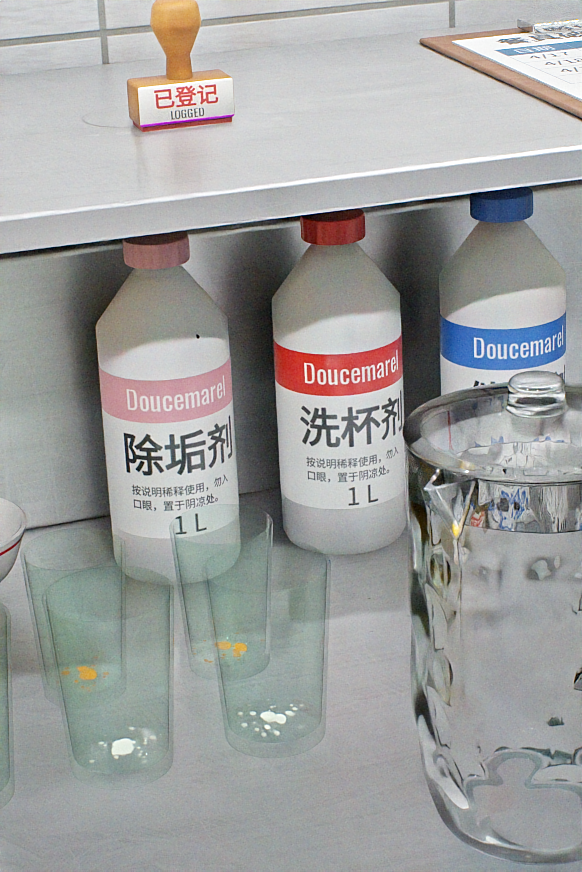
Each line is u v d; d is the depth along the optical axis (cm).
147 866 109.1
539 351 142.8
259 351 151.0
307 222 138.4
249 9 144.6
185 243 135.7
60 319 145.6
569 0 151.6
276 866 108.5
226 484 140.0
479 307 141.6
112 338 135.5
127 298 135.9
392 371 140.8
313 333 138.2
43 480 149.2
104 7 141.5
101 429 149.3
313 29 146.4
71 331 146.2
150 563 140.1
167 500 138.2
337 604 136.8
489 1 149.7
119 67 141.3
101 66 141.8
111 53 142.6
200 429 137.1
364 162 114.0
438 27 149.2
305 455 141.8
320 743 120.1
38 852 110.8
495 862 108.0
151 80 123.5
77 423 148.6
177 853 110.1
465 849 109.2
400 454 143.7
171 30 121.5
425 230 151.9
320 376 139.2
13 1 139.5
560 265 144.8
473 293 141.5
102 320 137.3
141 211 109.1
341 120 123.7
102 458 150.0
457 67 136.3
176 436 136.6
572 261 156.4
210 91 123.3
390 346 140.1
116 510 140.7
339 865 108.3
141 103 122.3
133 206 108.8
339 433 140.4
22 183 113.0
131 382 135.7
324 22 146.5
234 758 118.9
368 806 113.5
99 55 142.4
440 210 151.7
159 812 113.9
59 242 108.3
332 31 146.9
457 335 143.4
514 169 114.8
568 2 151.6
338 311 137.7
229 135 121.4
